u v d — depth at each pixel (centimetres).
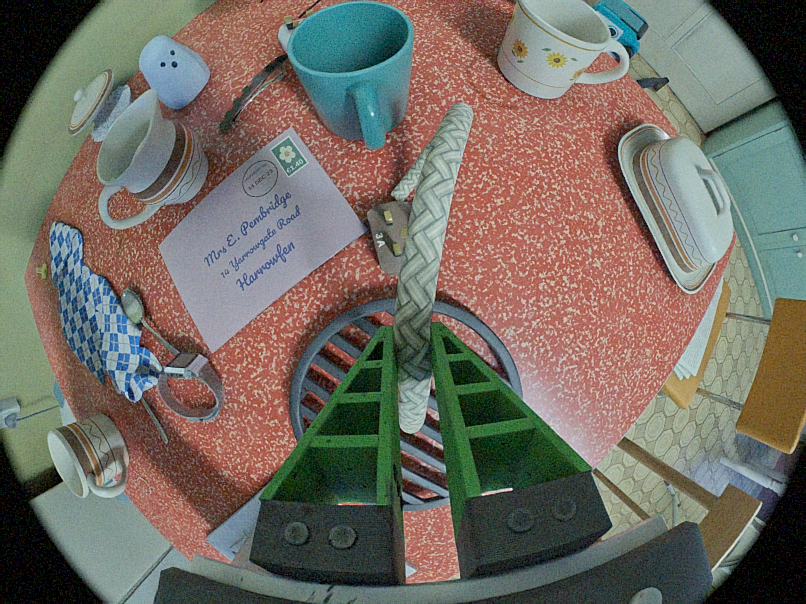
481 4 23.5
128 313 22.9
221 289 23.4
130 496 23.9
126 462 23.0
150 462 23.9
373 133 16.7
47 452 48.2
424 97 23.6
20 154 13.6
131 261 23.6
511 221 23.8
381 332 9.9
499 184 23.8
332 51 19.0
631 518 101.0
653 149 20.1
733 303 100.0
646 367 24.1
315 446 5.6
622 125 23.7
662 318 24.0
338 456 5.8
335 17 15.5
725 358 100.3
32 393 36.1
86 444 17.7
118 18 14.1
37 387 38.0
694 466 101.0
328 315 23.8
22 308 26.8
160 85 18.7
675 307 24.0
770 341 34.3
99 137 20.7
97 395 23.7
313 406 23.9
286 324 23.8
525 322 23.9
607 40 14.5
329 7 14.4
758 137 52.9
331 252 23.4
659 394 64.4
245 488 24.0
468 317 22.1
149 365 23.5
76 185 23.3
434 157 9.0
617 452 100.2
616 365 24.0
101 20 11.9
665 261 22.4
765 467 79.0
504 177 23.8
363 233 23.6
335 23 16.1
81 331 23.2
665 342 24.1
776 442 22.4
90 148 23.3
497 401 7.0
